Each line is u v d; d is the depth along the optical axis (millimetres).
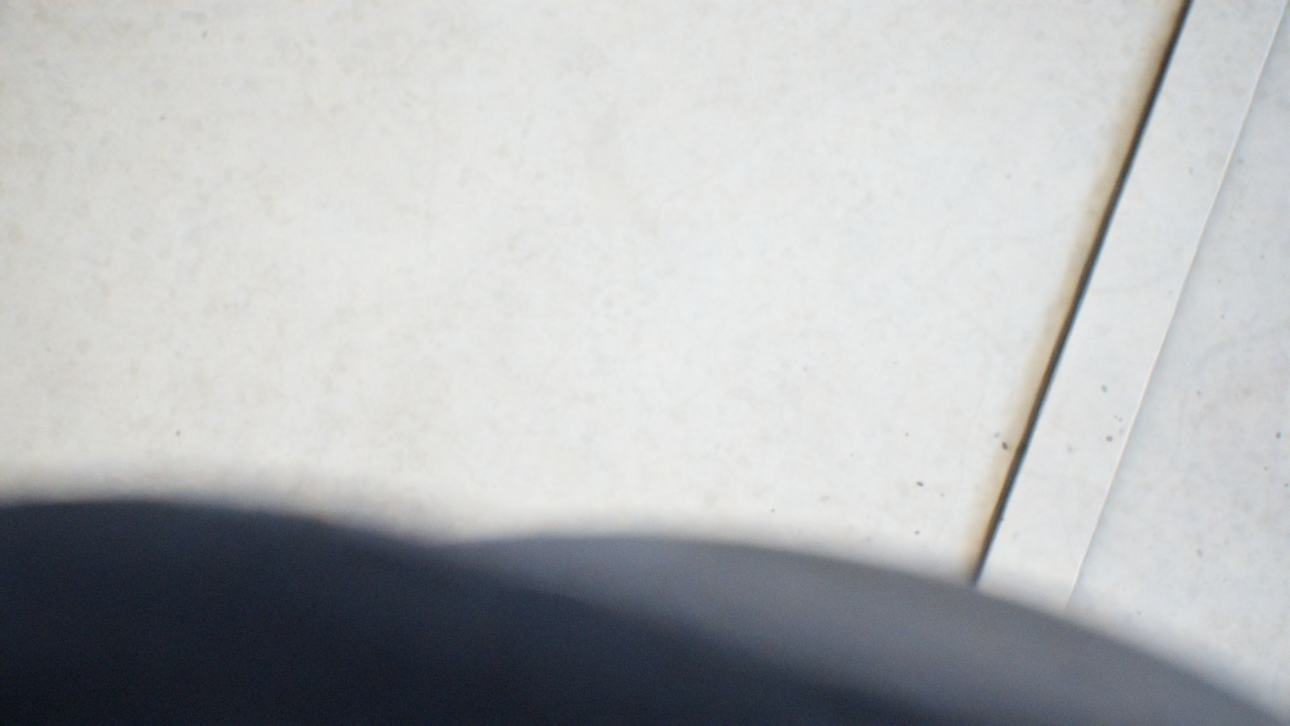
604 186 1620
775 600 83
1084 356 1593
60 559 57
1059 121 1619
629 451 1599
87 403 1609
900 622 83
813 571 86
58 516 59
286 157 1626
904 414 1598
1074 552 1578
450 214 1619
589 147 1623
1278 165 1613
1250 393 1596
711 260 1613
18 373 1612
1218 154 1606
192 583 54
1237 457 1591
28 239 1623
